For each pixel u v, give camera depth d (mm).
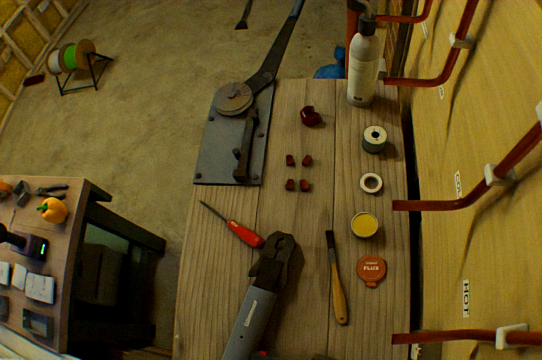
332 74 1539
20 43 2153
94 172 1818
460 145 485
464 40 397
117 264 1290
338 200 811
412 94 814
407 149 990
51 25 2548
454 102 506
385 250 752
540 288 240
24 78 2248
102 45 2387
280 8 2342
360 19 648
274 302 682
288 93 959
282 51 1012
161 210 1685
